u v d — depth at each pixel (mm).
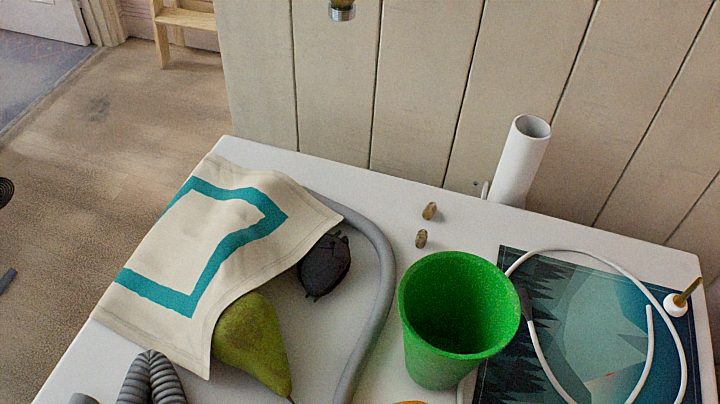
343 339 417
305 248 455
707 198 524
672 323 431
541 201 611
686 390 385
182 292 411
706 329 429
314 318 429
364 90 575
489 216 519
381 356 407
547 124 500
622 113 489
